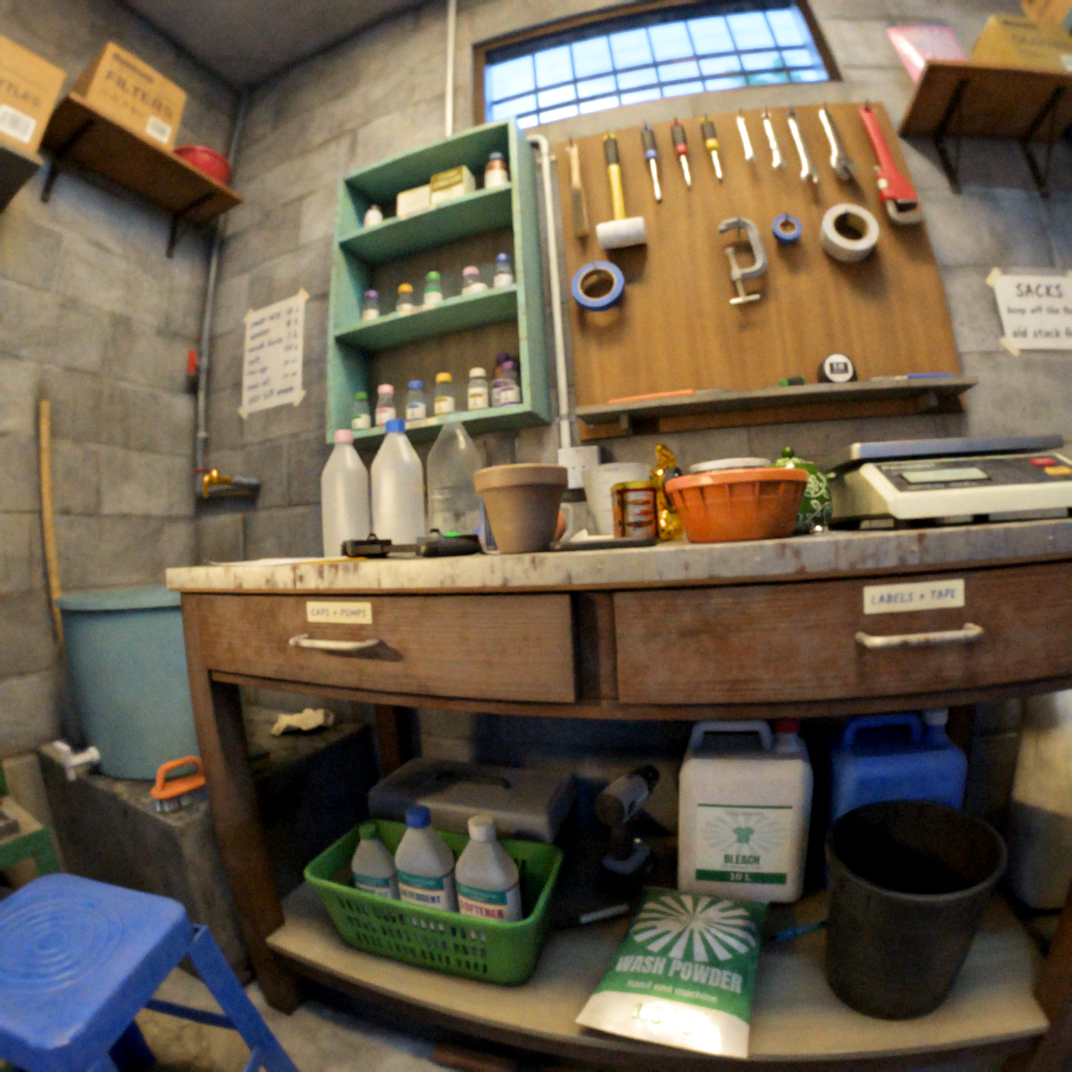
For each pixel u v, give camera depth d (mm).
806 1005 501
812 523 625
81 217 1032
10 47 565
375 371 1263
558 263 1125
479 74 1226
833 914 532
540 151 1142
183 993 668
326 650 600
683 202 1017
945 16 799
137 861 749
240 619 648
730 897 728
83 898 421
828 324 929
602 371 1072
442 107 1235
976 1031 361
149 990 343
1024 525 373
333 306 1137
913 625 409
